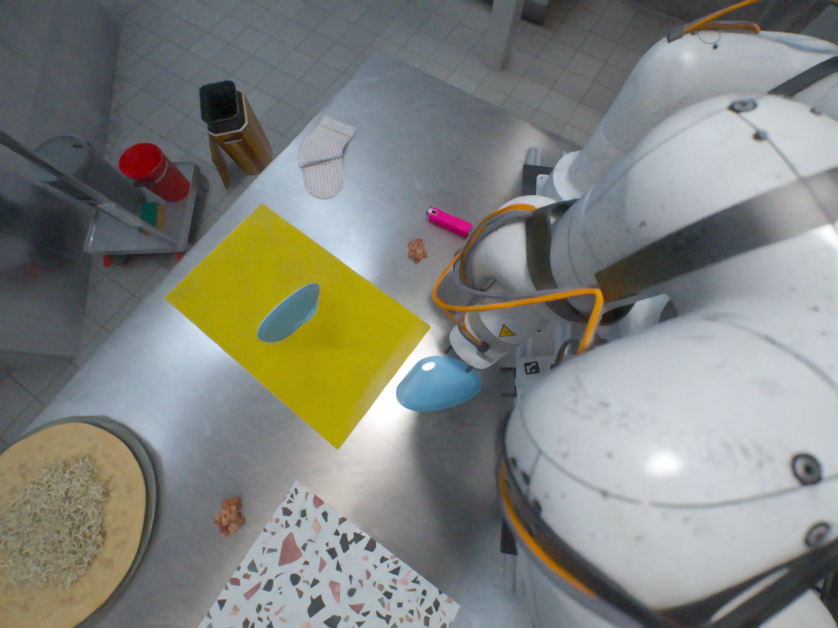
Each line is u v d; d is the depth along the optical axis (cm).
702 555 7.6
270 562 43.4
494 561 43.5
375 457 47.2
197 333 52.7
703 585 7.7
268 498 45.7
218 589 42.6
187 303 54.0
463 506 45.4
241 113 144.4
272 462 47.1
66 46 163.4
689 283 12.8
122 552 42.9
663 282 14.1
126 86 189.7
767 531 7.5
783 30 117.8
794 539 7.7
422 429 48.4
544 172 58.6
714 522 7.5
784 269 10.1
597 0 210.6
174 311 53.8
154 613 41.9
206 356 51.6
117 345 52.2
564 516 9.0
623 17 205.9
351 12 207.7
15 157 131.7
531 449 10.2
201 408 49.3
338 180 61.0
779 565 7.9
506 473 12.0
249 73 192.5
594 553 8.5
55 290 138.2
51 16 158.0
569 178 48.3
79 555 42.8
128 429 48.4
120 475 45.7
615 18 205.6
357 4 209.9
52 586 41.9
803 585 7.9
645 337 11.3
